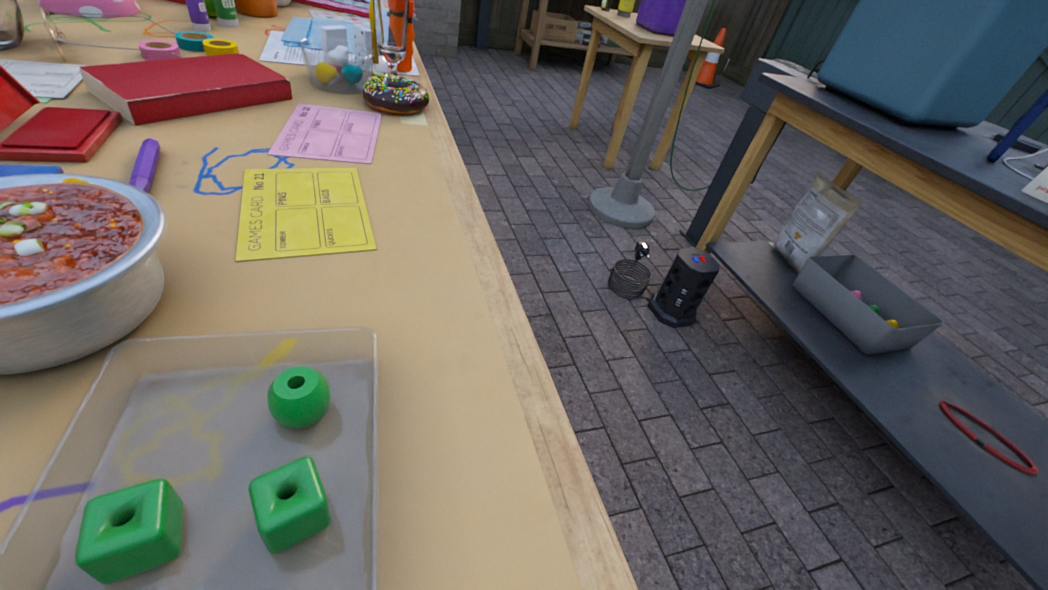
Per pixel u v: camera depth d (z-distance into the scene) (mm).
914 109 983
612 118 2935
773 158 2904
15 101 427
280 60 690
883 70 1034
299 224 394
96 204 282
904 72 995
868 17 1058
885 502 1099
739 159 1624
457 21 3193
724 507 1015
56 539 198
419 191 474
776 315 1267
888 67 1024
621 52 3589
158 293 290
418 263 384
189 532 209
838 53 1127
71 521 204
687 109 3399
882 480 1145
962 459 982
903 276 1990
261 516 191
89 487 216
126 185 296
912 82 982
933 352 1261
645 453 1084
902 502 1108
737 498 1037
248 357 285
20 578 187
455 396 290
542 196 1966
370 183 469
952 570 999
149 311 283
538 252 1638
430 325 333
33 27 620
